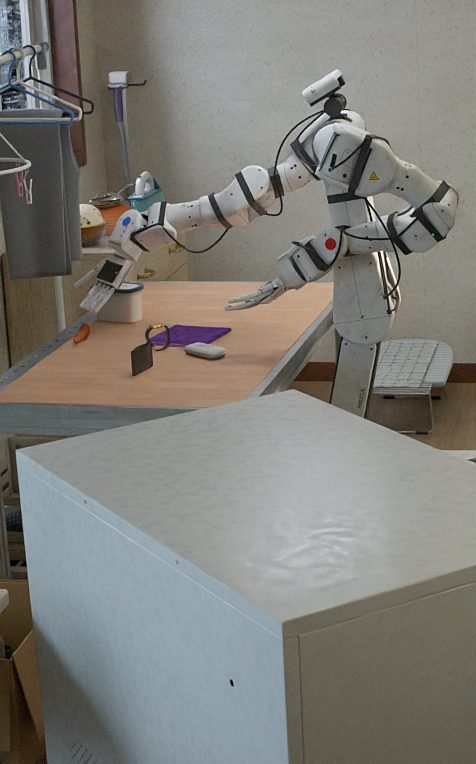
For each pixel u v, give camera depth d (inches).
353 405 175.09
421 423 245.41
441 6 248.85
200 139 262.95
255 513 109.16
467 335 262.09
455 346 263.01
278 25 255.17
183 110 262.25
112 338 182.07
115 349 177.54
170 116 262.99
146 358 168.39
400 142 256.03
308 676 94.31
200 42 258.62
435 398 256.14
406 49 251.84
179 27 258.69
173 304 195.74
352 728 96.77
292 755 95.04
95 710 120.25
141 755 114.19
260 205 181.14
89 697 120.81
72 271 220.98
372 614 95.67
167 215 181.38
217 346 172.90
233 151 262.30
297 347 174.47
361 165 159.05
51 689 127.64
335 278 169.56
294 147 178.02
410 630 97.36
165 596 105.69
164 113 263.07
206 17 257.30
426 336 263.62
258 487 113.92
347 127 160.29
